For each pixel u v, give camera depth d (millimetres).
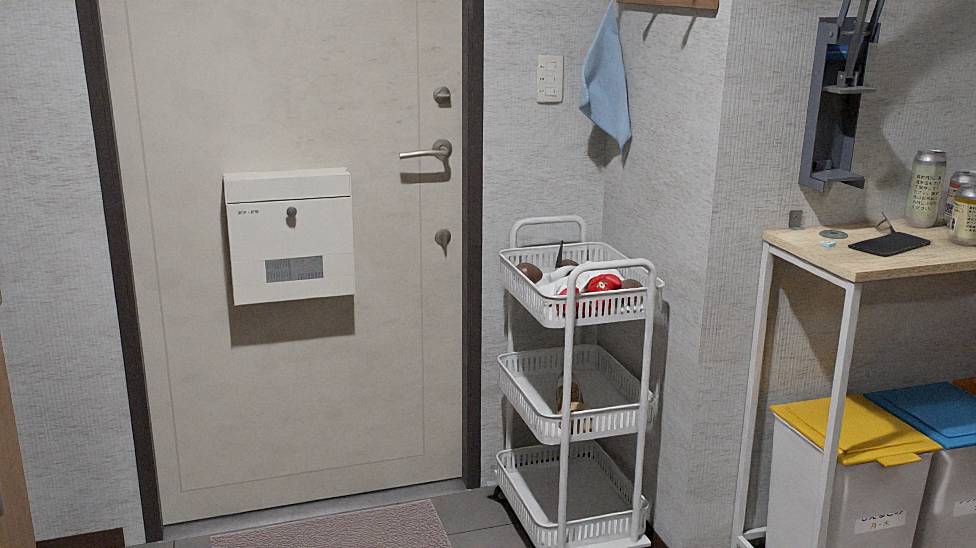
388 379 2492
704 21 1896
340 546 2334
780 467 2083
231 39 2102
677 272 2097
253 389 2382
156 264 2207
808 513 1999
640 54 2182
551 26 2267
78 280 2111
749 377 2089
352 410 2488
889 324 2177
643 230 2246
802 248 1854
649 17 2124
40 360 2141
